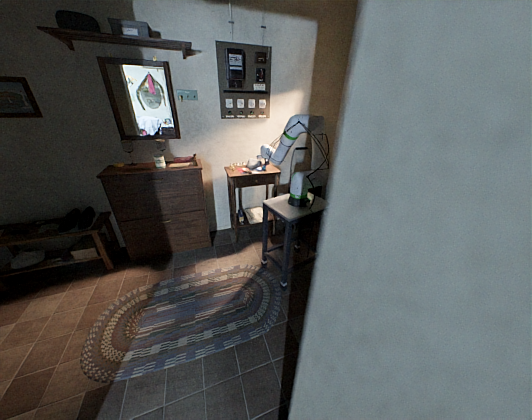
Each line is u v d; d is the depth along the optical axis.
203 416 1.022
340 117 2.327
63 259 1.734
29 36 1.330
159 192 1.745
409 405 0.068
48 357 1.239
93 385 1.123
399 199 0.061
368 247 0.075
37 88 1.445
